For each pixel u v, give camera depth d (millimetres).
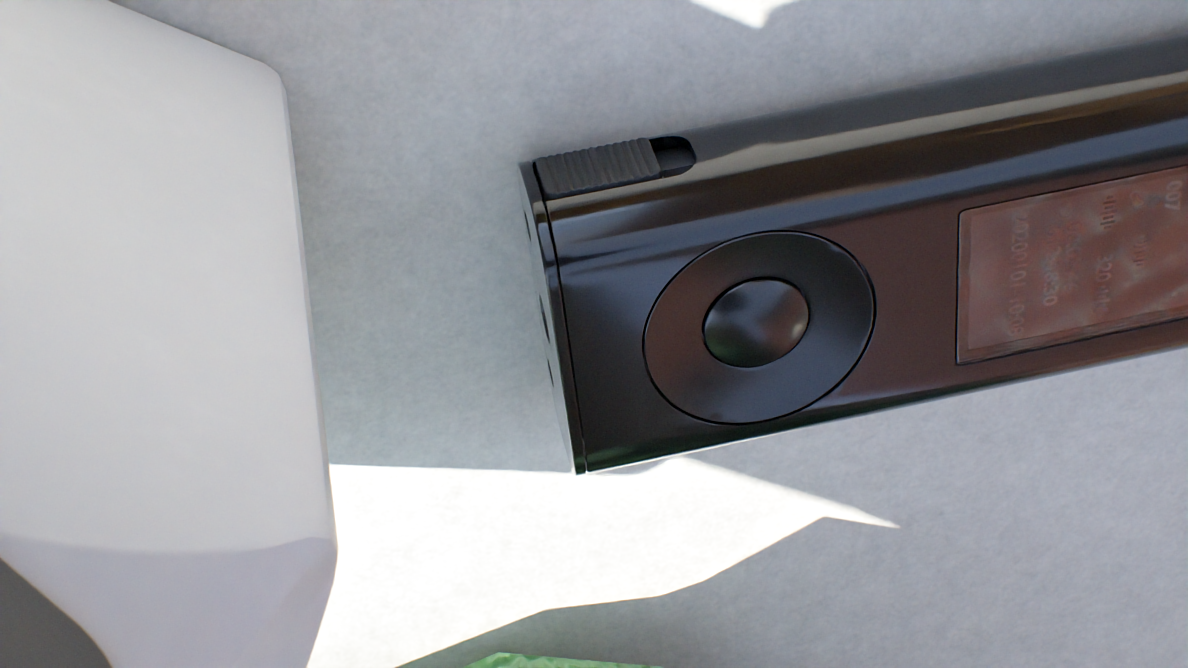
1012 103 150
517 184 157
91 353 103
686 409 157
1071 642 208
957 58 158
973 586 199
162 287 112
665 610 192
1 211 109
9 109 118
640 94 154
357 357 165
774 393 159
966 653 206
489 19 147
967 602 201
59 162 117
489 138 154
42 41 128
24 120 118
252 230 122
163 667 92
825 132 149
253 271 118
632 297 149
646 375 154
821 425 181
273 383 110
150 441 99
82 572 90
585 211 146
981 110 150
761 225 147
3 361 98
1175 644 212
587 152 151
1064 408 185
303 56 146
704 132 152
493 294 164
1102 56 154
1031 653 208
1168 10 159
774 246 149
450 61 149
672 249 147
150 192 119
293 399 109
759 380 158
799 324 155
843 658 202
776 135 150
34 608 84
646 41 151
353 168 153
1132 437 190
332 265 159
